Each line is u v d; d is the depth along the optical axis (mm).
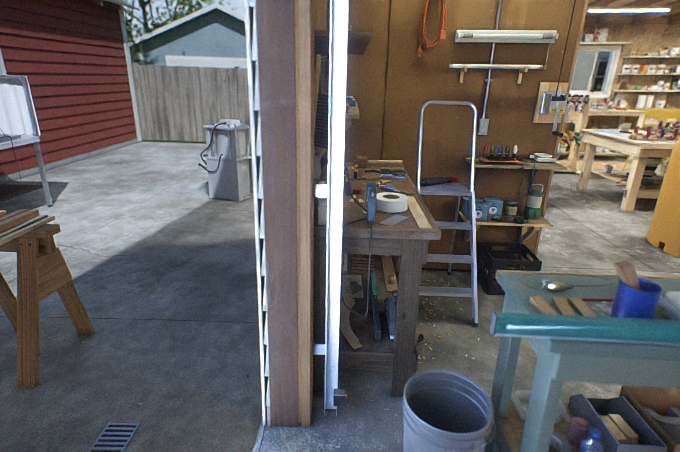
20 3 5609
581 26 2693
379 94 2858
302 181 1454
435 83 2826
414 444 1441
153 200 4864
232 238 3812
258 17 1292
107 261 3304
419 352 2304
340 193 1555
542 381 1272
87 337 2376
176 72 8303
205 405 1909
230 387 2018
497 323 1170
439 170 3015
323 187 1553
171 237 3802
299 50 1319
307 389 1738
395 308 2058
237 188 4851
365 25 2725
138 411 1874
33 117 4268
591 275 1566
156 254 3446
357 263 2803
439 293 2543
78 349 2275
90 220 4178
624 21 7694
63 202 4707
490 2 2665
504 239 3171
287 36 1307
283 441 1734
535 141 2932
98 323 2505
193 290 2895
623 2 6801
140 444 1713
